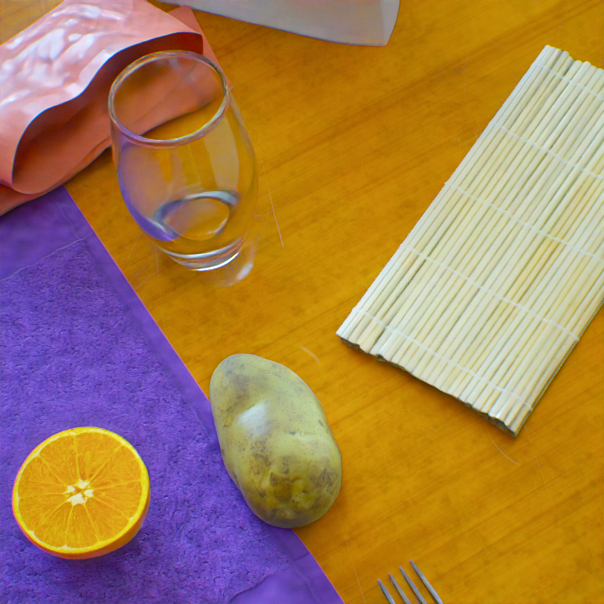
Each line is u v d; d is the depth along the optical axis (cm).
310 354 89.4
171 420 87.4
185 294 92.2
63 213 95.5
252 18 102.4
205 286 92.4
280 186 95.7
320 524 83.9
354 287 91.4
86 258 93.6
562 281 89.4
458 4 102.0
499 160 94.3
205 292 92.1
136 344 90.2
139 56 101.0
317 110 98.5
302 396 83.7
